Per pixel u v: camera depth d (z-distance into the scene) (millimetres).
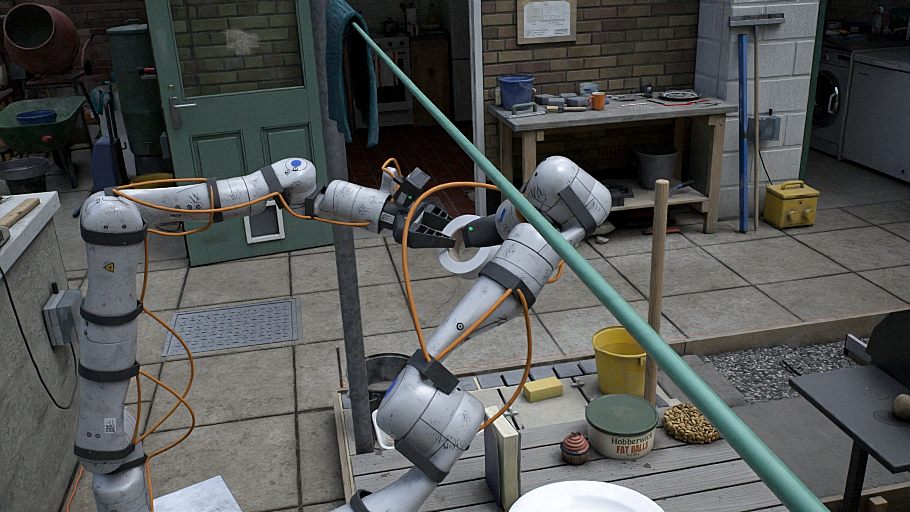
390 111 8024
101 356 1334
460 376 3296
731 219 5249
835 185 5825
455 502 1632
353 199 1386
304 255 4968
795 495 119
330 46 933
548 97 4956
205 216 1357
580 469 1715
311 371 3615
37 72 6925
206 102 4556
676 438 1797
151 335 4018
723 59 4880
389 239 5167
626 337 3172
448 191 6083
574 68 5077
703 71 5134
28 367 2654
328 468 2939
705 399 144
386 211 1389
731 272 4445
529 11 4877
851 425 1701
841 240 4821
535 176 963
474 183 964
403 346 3802
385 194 1395
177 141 4574
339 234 1622
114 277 1290
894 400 1719
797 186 5079
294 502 2767
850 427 1694
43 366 2796
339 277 1663
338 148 1558
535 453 1775
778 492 122
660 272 2289
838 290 4173
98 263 1271
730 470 1689
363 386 1759
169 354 3820
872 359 1944
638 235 5046
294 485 2855
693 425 1805
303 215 1428
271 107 4688
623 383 3007
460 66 7986
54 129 6358
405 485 901
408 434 886
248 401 3400
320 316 4145
